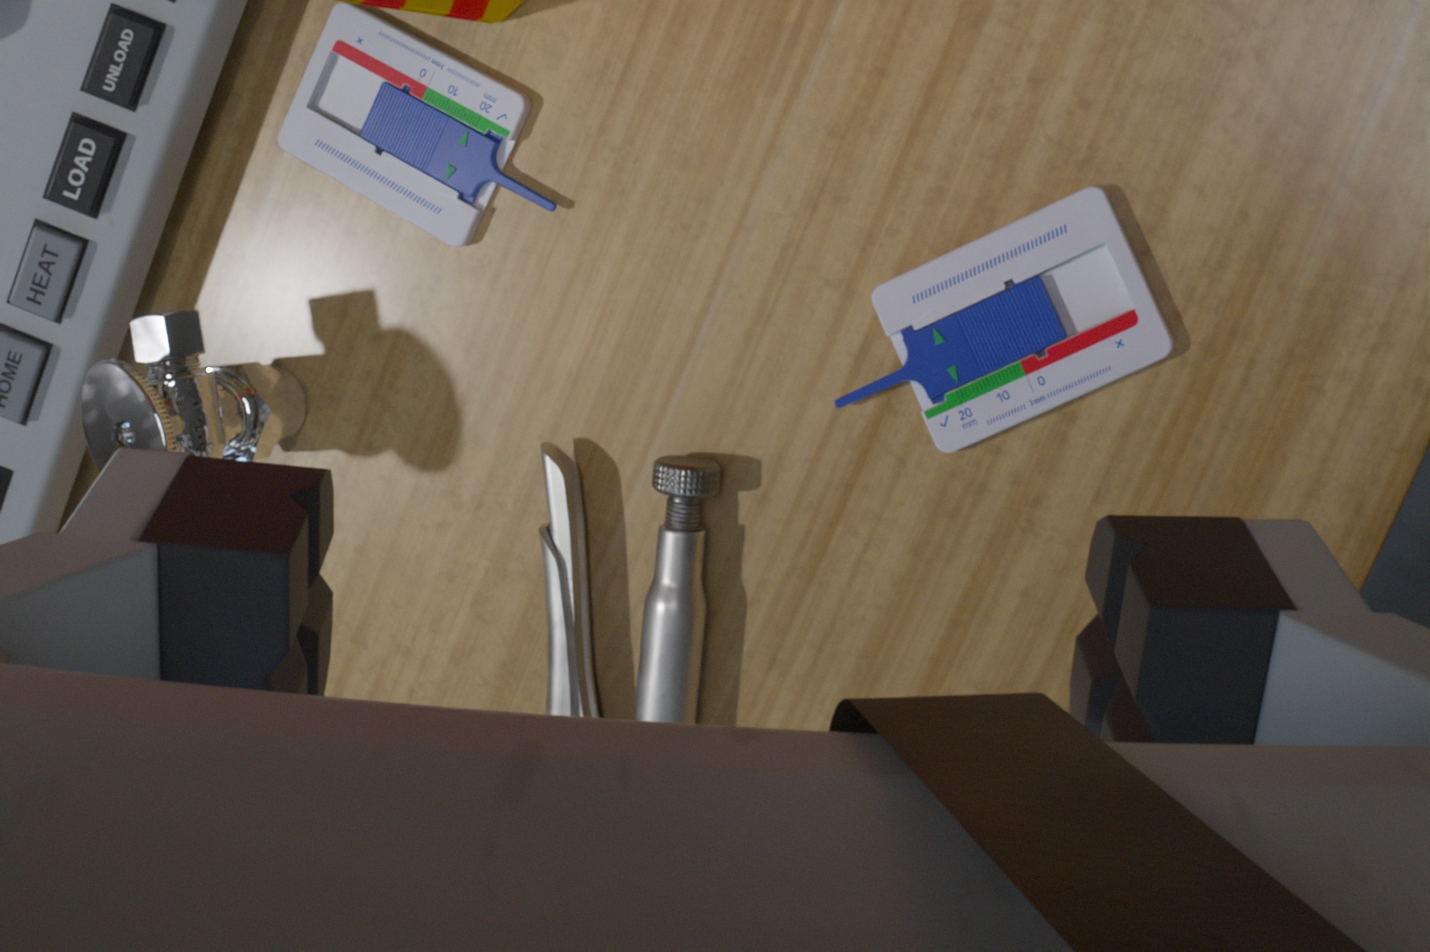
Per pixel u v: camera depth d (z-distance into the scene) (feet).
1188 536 0.428
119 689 0.286
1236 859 0.225
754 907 0.240
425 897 0.239
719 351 1.673
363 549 1.785
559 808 0.260
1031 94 1.587
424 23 1.775
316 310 1.807
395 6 1.559
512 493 1.736
